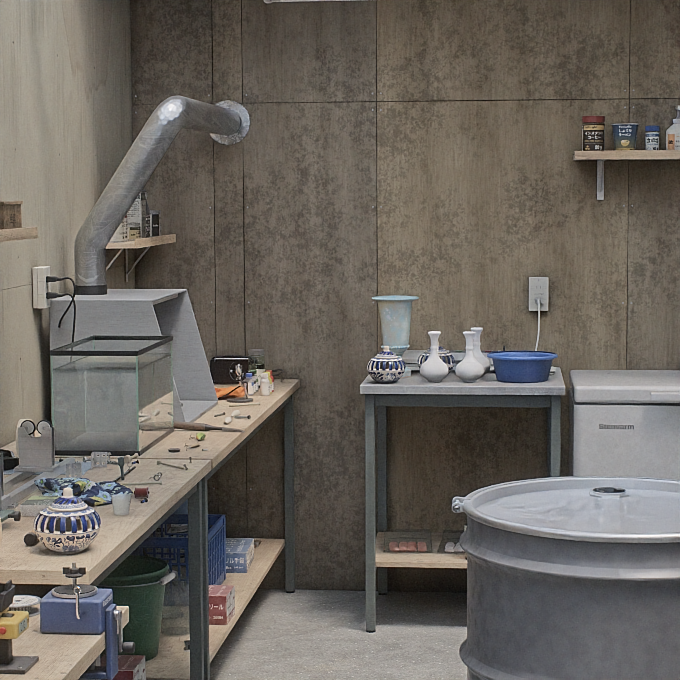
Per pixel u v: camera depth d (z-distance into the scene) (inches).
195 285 241.55
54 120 199.60
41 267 190.29
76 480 152.40
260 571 222.08
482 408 238.82
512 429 238.65
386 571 240.24
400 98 235.90
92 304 192.44
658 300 234.74
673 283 234.30
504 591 125.54
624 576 119.92
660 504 136.37
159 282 242.07
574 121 233.64
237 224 240.06
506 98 234.33
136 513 141.97
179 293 212.63
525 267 236.28
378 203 237.63
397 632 220.49
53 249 199.40
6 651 104.12
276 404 216.71
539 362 217.40
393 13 234.88
